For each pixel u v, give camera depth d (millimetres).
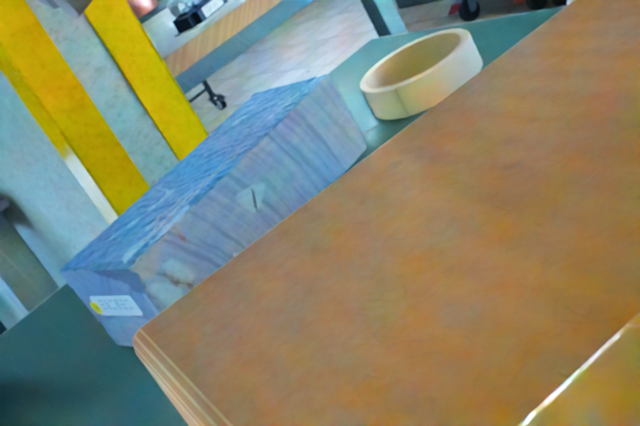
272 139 545
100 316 522
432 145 148
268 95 615
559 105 137
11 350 621
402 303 111
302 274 131
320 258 133
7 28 749
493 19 717
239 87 4428
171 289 481
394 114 631
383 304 113
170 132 842
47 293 1104
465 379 92
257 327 124
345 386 102
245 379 114
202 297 142
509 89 152
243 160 527
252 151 533
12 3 751
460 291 107
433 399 92
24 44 758
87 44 793
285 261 138
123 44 810
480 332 98
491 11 3451
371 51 813
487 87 158
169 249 483
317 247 136
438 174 137
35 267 1094
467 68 621
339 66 823
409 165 145
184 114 850
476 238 115
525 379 88
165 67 836
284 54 4553
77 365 544
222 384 116
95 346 555
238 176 523
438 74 610
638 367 81
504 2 3467
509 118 142
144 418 449
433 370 96
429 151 146
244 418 106
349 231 136
